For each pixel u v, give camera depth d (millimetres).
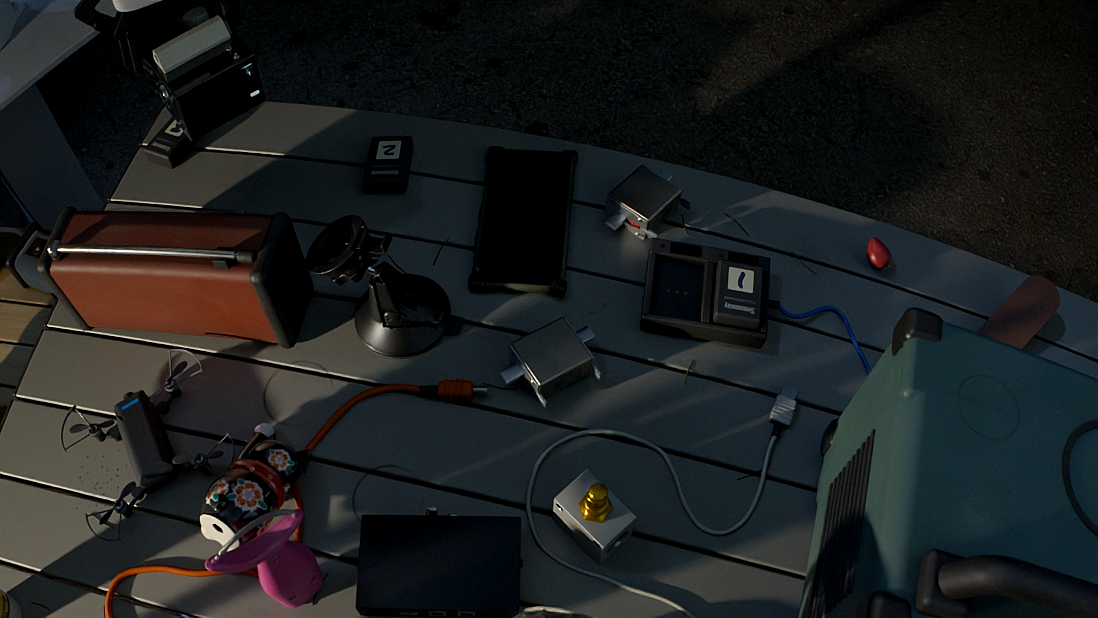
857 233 827
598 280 800
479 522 720
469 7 1753
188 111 634
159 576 727
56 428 751
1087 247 1696
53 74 1696
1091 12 1905
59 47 846
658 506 757
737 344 787
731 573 749
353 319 782
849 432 682
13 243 1079
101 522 707
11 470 741
